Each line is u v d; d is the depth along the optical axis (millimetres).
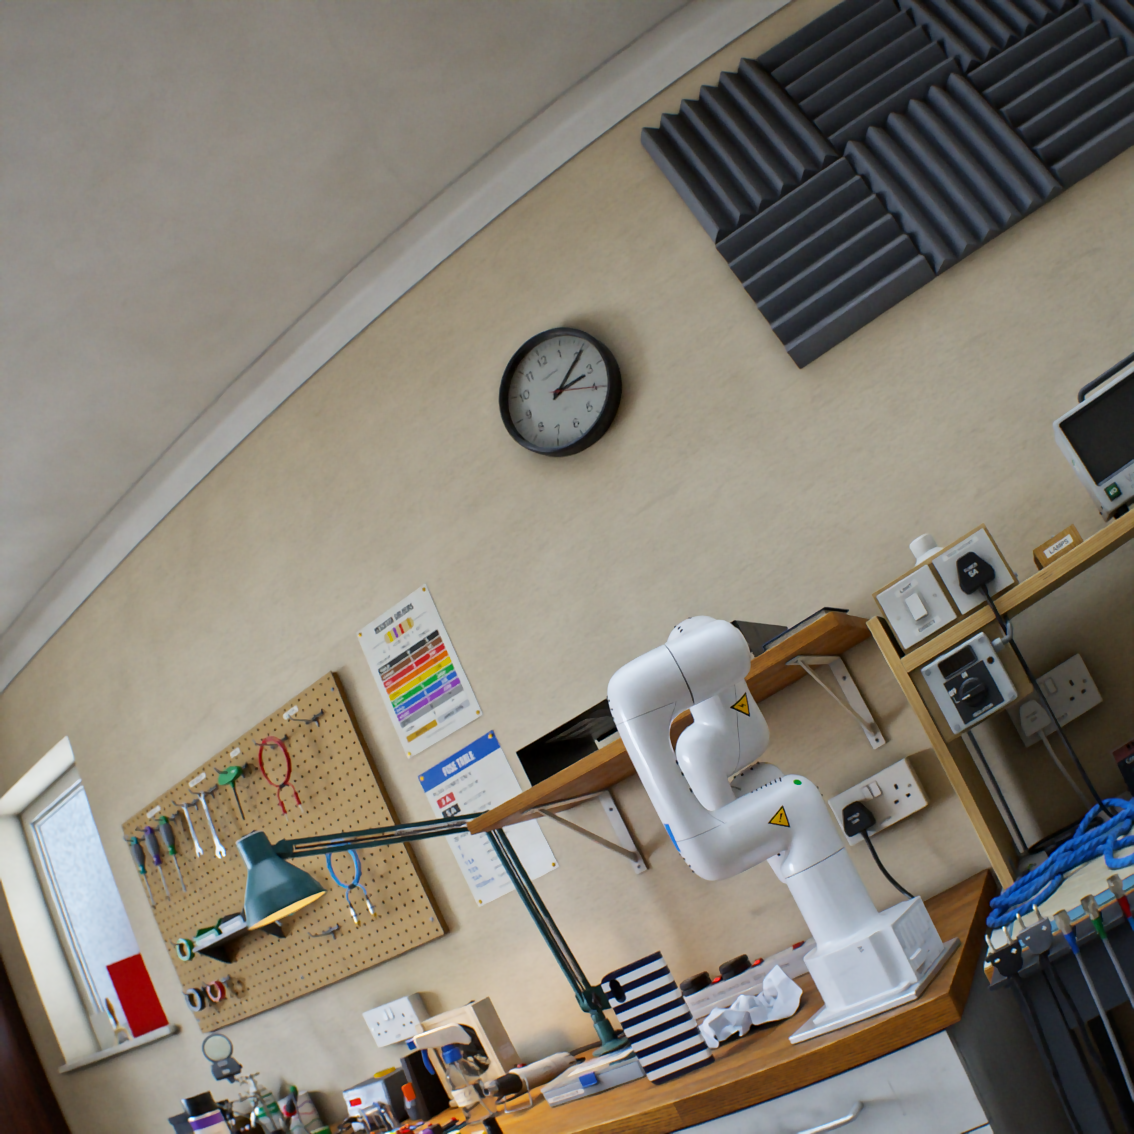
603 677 1791
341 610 2097
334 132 1669
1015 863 1278
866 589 1577
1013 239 1487
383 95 1639
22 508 2191
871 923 1016
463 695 1928
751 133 1708
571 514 1850
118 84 1323
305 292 2050
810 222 1638
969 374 1517
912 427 1559
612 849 1673
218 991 2120
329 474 2147
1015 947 803
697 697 1104
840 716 1579
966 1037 917
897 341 1580
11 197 1400
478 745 1903
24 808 2954
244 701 2222
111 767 2467
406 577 2020
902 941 965
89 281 1684
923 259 1521
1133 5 1357
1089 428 1200
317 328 2157
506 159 1936
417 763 1970
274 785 2066
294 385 2220
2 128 1265
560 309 1900
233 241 1800
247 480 2275
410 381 2061
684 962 1665
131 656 2448
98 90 1312
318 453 2169
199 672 2306
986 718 1232
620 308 1837
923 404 1552
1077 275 1431
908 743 1520
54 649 2644
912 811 1467
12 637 2679
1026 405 1467
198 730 2295
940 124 1531
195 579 2339
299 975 2059
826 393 1635
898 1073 892
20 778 2714
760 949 1602
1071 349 1433
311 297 2075
